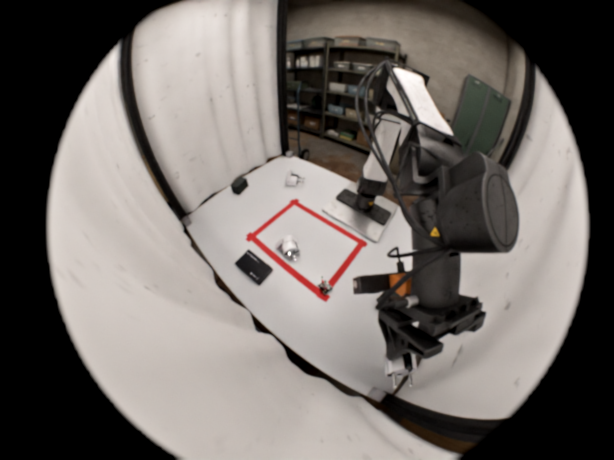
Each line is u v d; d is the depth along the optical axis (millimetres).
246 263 422
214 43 238
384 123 318
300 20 1505
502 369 57
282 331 340
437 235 130
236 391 60
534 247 107
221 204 589
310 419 85
